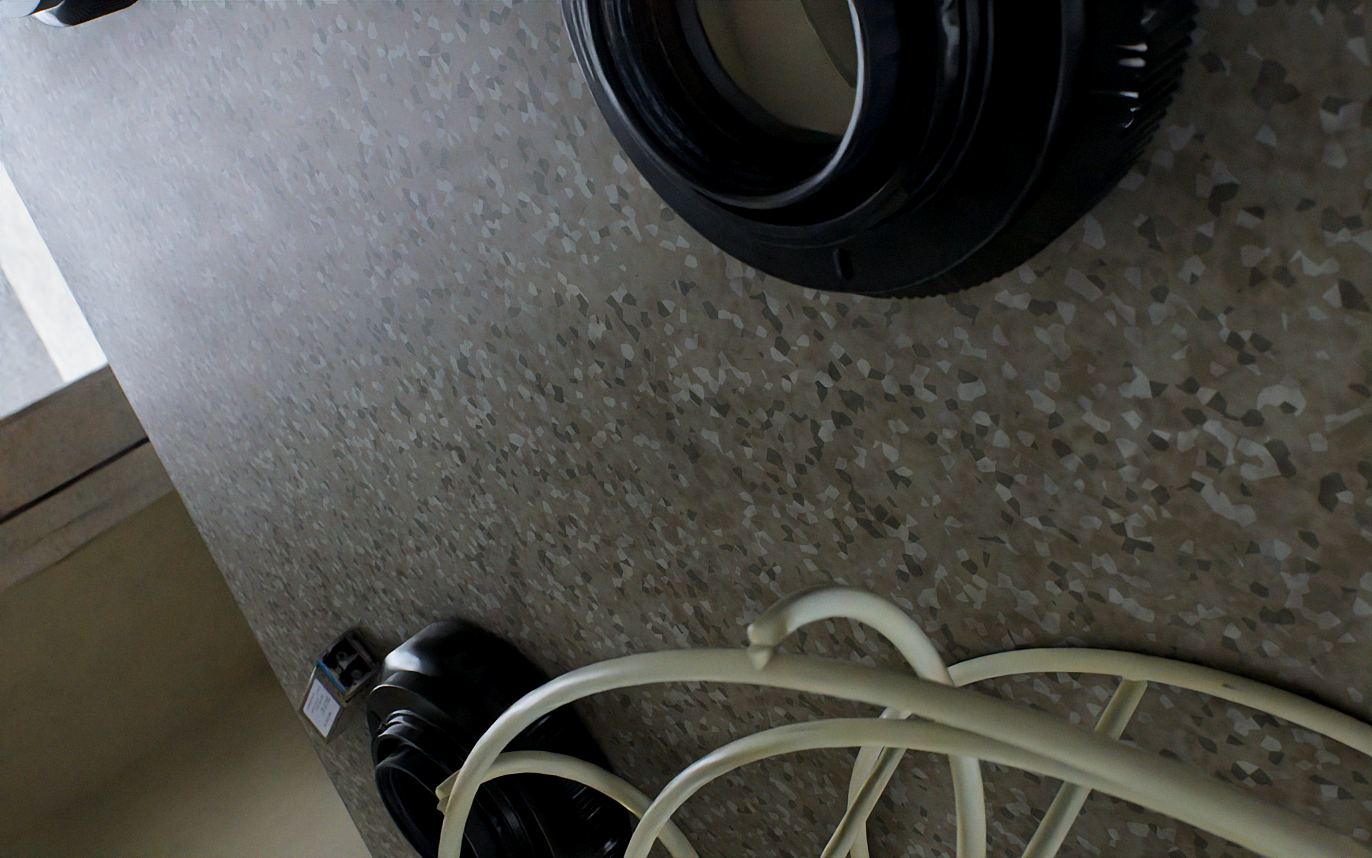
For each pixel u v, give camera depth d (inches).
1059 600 7.26
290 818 64.40
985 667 7.73
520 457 10.23
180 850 64.96
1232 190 5.48
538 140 8.21
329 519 13.22
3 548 68.67
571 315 8.89
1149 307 6.00
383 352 10.82
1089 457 6.64
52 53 12.07
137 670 74.38
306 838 62.49
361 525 12.79
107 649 73.16
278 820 64.58
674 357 8.40
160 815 68.43
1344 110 5.03
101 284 14.06
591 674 6.06
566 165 8.15
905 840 9.39
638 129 5.83
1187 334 5.94
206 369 13.36
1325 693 6.42
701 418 8.53
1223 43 5.20
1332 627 6.21
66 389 71.23
